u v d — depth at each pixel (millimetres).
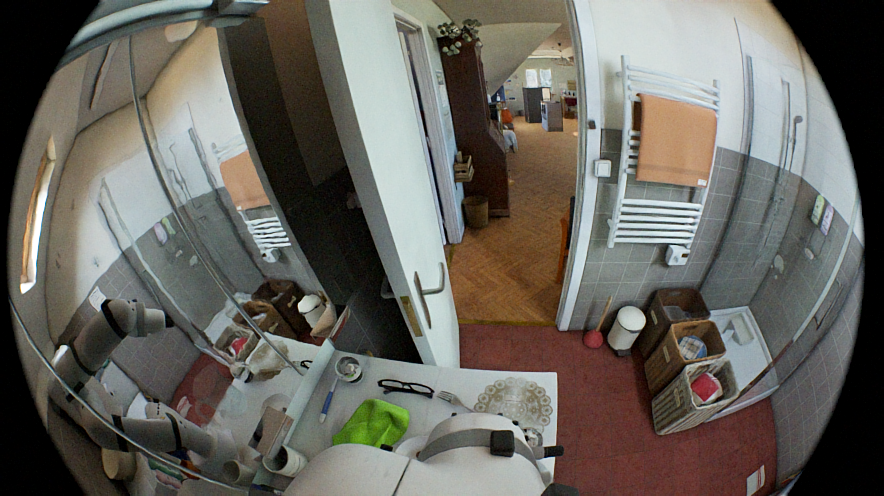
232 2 157
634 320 1218
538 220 2755
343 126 369
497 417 174
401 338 1259
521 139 5897
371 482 71
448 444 122
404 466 86
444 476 84
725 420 663
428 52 1605
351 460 82
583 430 1048
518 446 119
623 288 1286
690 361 809
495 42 3237
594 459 895
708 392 694
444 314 1113
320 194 705
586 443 983
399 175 603
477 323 1805
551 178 3654
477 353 1610
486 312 1875
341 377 594
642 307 1336
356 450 91
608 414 1071
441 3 1824
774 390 480
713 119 522
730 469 385
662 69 577
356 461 81
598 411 1106
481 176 2683
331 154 746
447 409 545
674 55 509
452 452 112
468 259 2412
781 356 324
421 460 119
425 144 2047
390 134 553
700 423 759
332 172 760
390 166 530
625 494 664
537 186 3479
